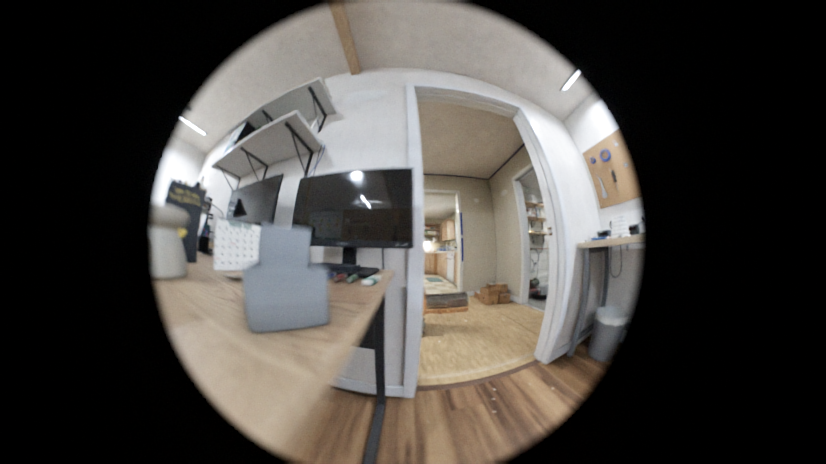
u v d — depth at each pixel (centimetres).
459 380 58.8
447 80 73.5
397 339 56.2
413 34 42.7
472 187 266.4
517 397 31.6
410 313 55.8
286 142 57.1
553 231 62.1
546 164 60.7
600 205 47.3
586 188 55.2
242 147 47.4
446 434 24.1
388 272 49.3
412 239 43.1
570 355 35.7
